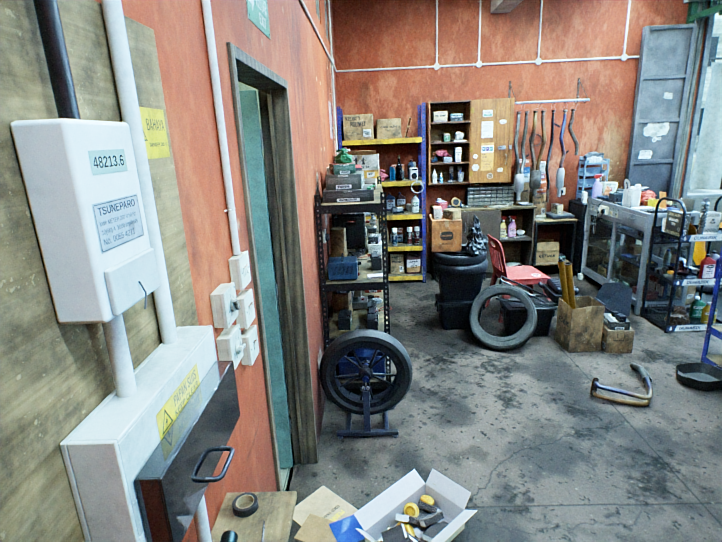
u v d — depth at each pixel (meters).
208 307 1.029
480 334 3.947
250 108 2.051
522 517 2.201
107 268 0.515
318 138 3.383
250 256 1.395
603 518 2.175
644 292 4.365
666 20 5.289
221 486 1.071
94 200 0.496
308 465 2.616
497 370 3.562
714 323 4.139
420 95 5.562
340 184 3.072
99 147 0.508
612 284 4.603
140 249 0.590
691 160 5.677
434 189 5.875
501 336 4.148
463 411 3.058
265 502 1.068
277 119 2.107
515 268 4.702
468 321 4.307
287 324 2.392
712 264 3.949
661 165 5.587
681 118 5.399
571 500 2.288
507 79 5.495
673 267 4.196
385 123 5.293
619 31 5.329
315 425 2.593
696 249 5.868
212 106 1.103
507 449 2.675
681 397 3.106
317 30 3.588
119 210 0.543
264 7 1.700
